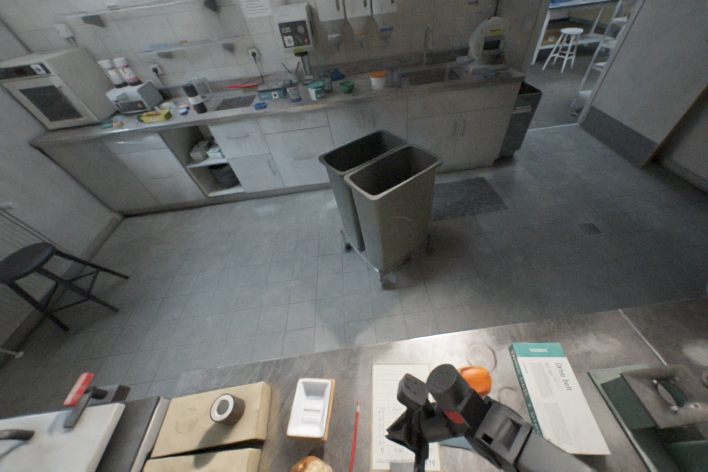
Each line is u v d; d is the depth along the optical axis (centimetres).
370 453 57.8
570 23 679.4
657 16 222.2
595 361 66.4
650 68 232.0
